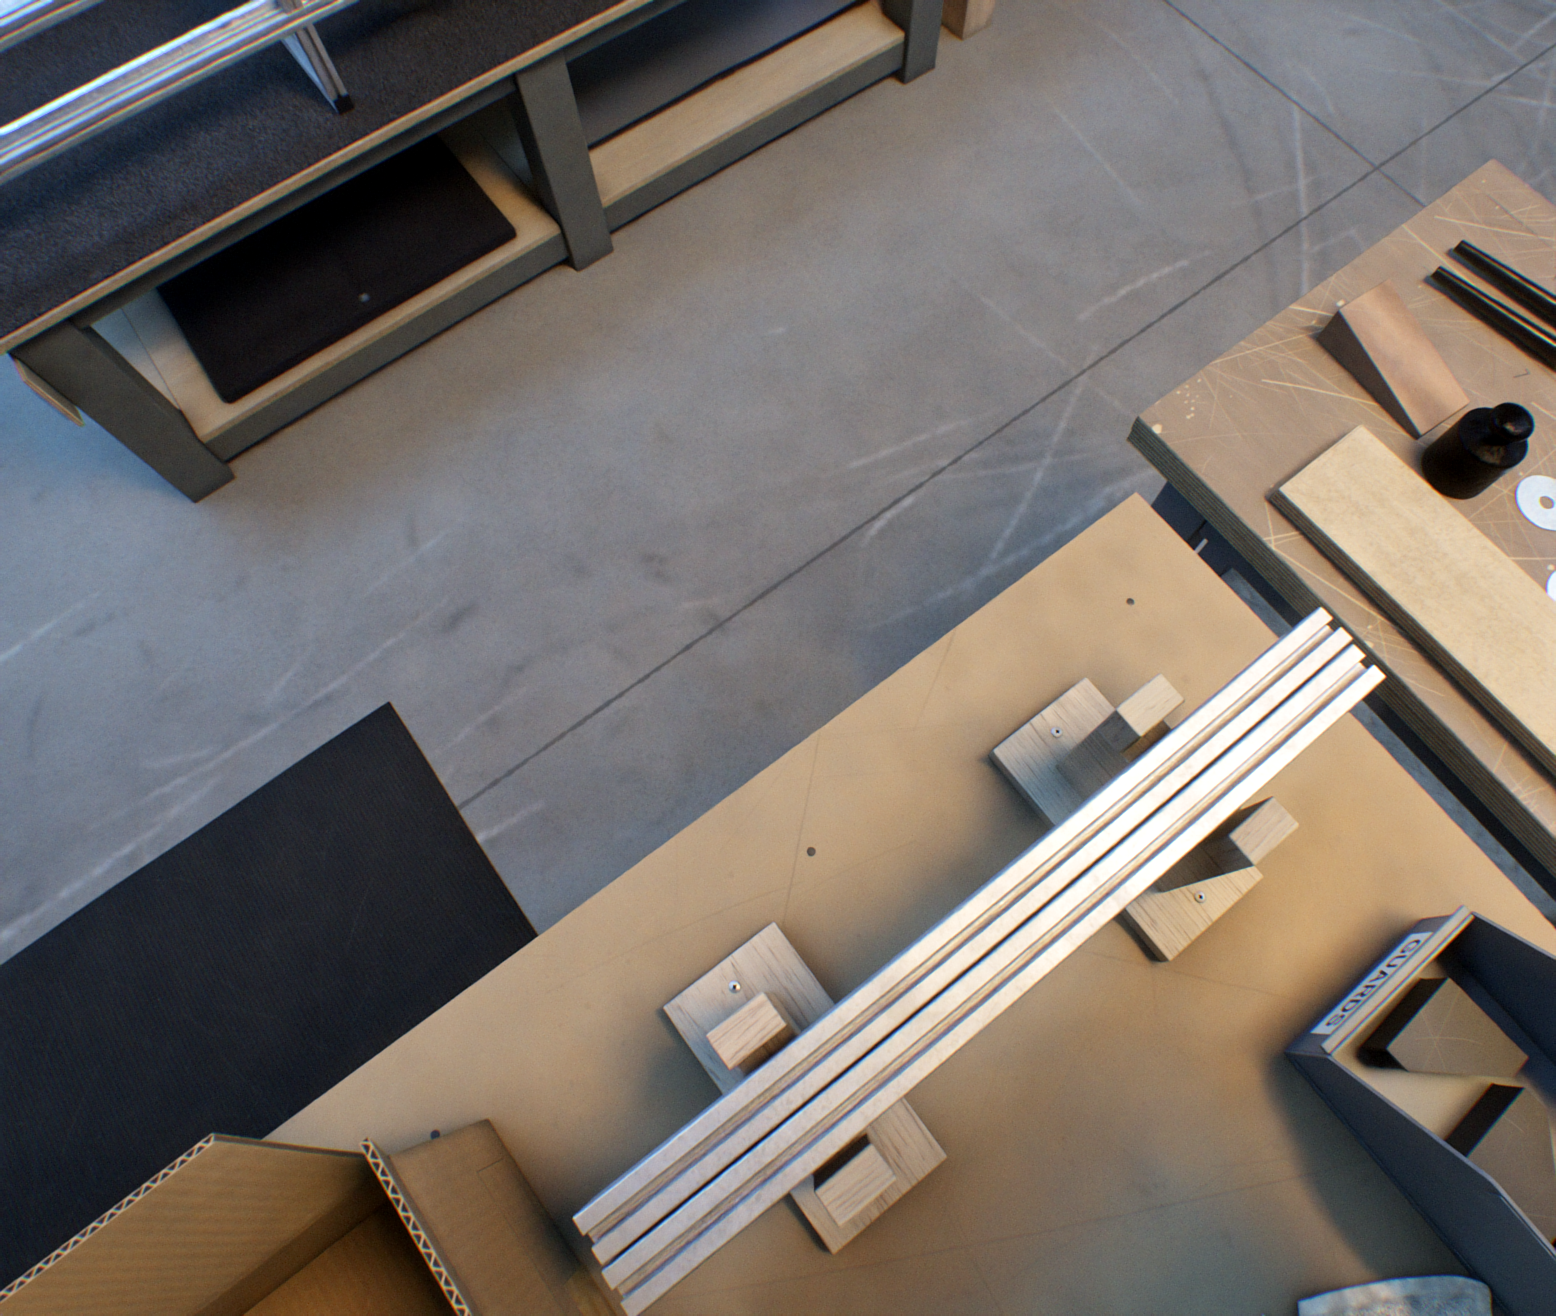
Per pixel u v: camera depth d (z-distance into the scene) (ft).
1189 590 2.461
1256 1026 2.106
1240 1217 1.978
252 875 5.109
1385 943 2.163
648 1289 1.451
